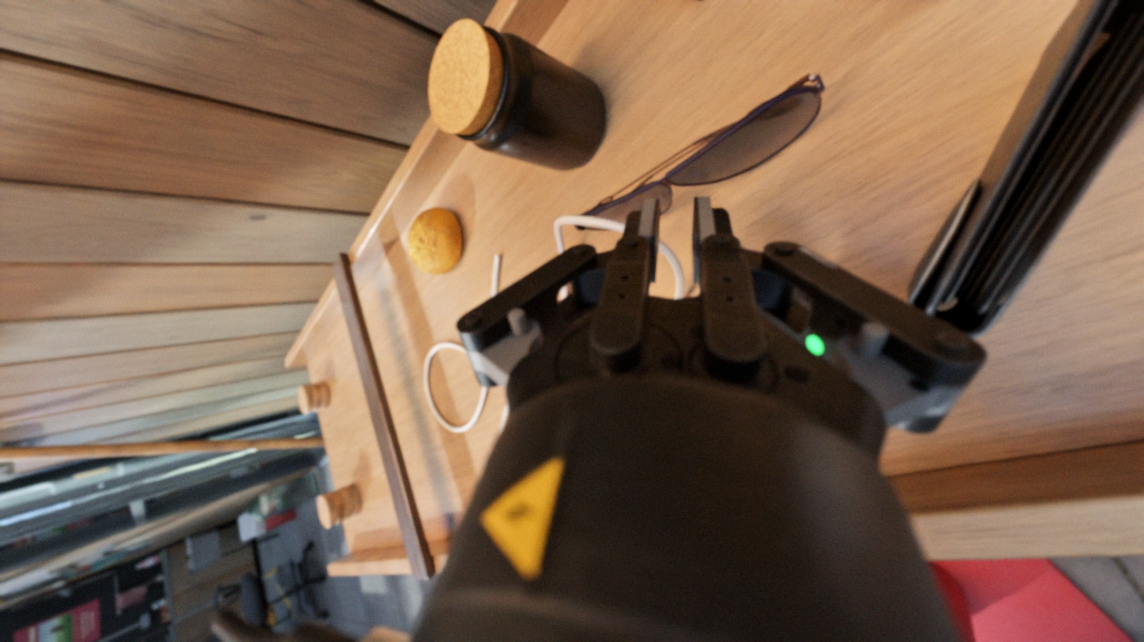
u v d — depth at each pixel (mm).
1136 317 140
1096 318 146
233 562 5099
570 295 153
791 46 204
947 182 170
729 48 224
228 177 396
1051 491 136
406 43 341
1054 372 154
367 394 483
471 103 216
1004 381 163
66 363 577
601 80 283
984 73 160
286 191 442
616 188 281
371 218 468
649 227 150
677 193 251
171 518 2711
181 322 596
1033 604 649
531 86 223
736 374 82
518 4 286
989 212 106
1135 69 93
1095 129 98
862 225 190
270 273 571
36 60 261
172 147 346
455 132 228
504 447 63
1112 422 145
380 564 524
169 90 309
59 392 644
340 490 650
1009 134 129
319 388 718
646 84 260
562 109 244
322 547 3353
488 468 63
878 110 183
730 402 52
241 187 413
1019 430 161
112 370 645
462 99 221
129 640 4661
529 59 222
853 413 76
